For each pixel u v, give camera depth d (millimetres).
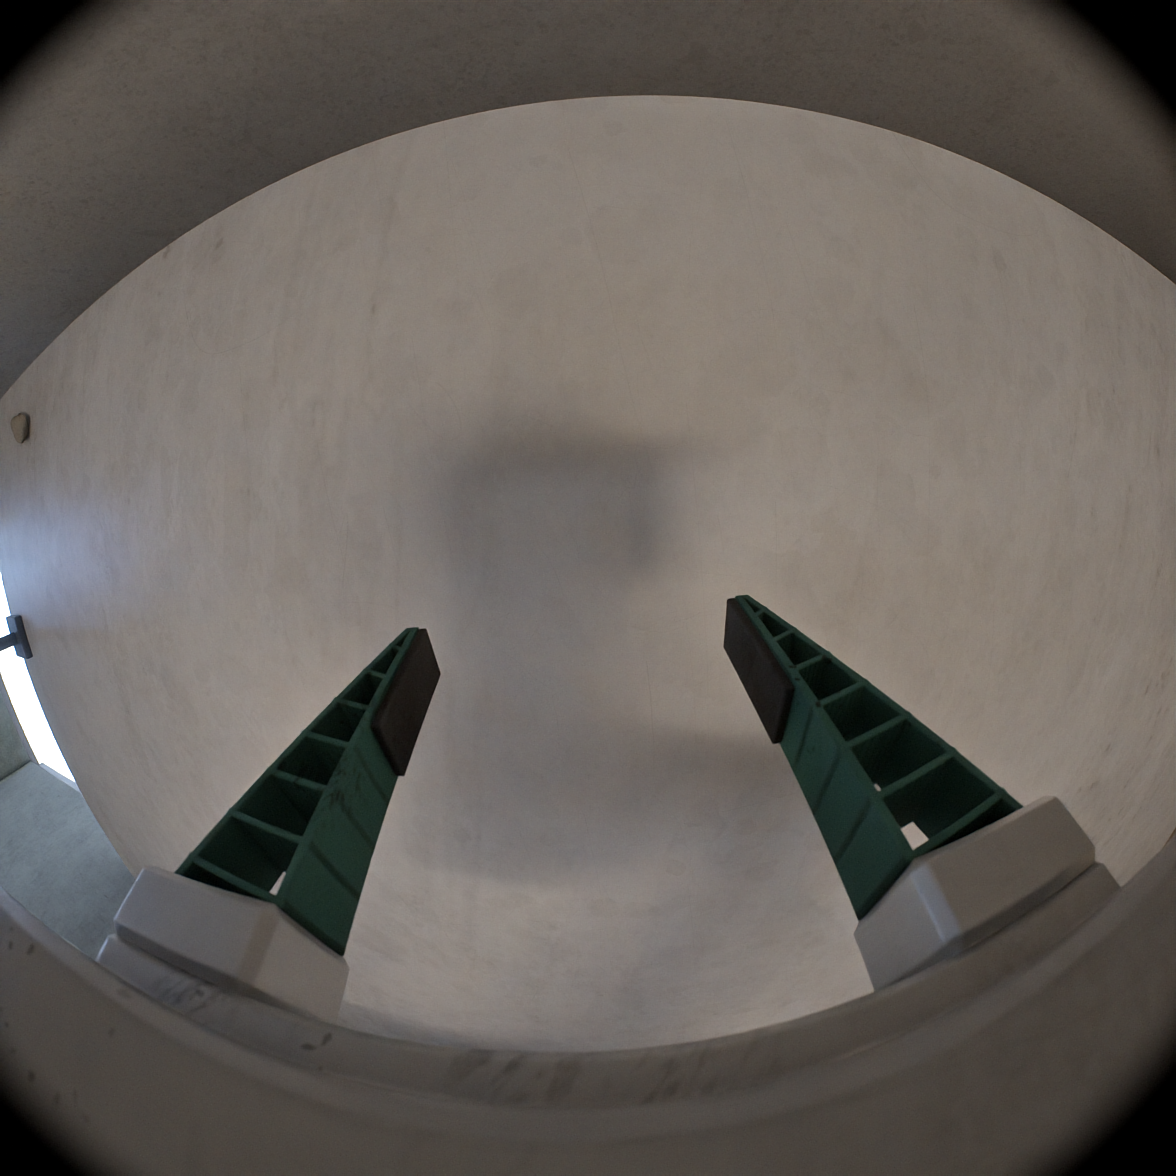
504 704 233
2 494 245
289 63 119
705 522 198
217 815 305
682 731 229
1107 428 148
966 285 146
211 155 171
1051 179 152
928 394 168
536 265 172
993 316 148
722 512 196
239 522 220
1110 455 152
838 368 172
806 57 144
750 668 82
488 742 241
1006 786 225
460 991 345
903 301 156
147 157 134
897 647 205
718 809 242
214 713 265
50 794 1752
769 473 189
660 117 141
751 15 116
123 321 187
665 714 227
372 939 329
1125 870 258
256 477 211
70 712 315
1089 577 177
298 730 257
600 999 325
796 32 122
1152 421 135
